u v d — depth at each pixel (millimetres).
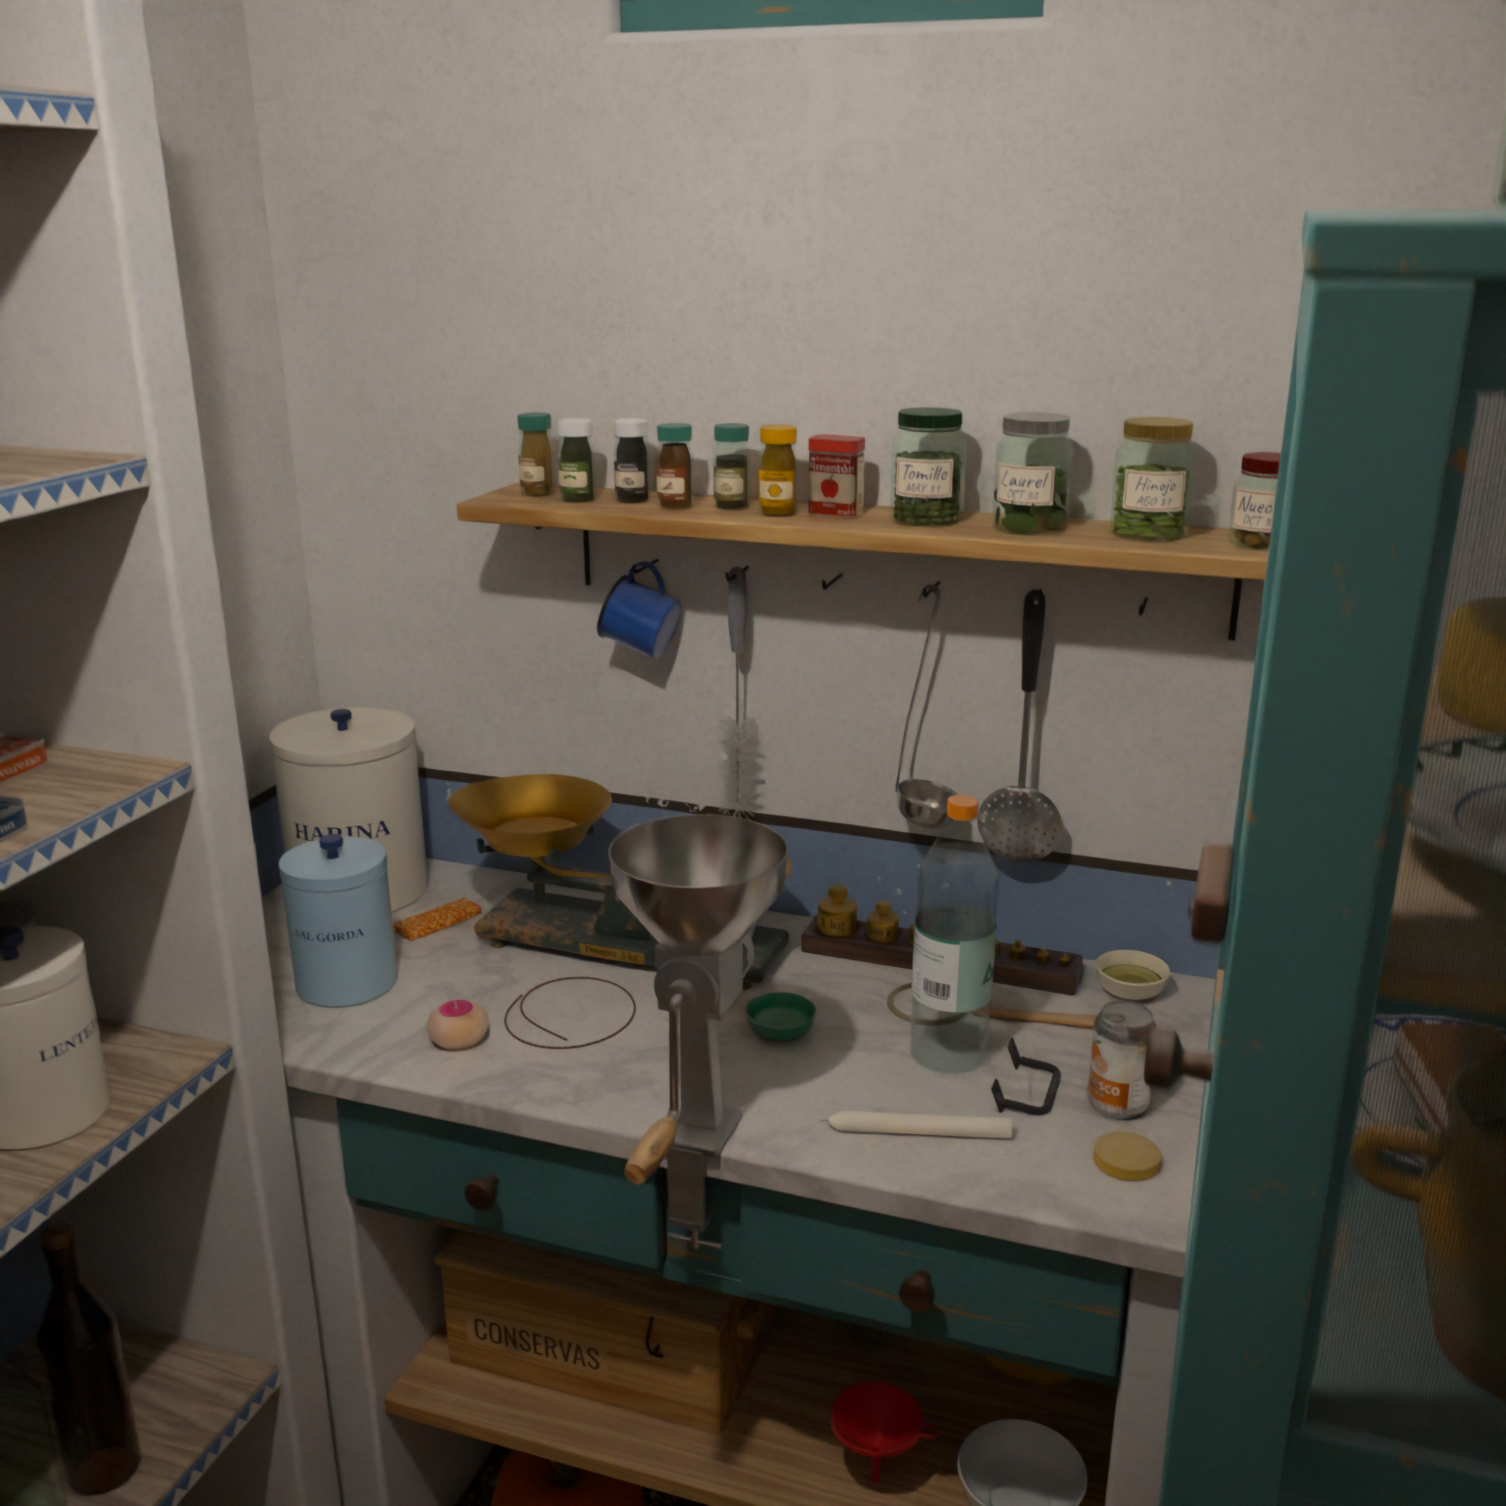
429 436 2016
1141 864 1888
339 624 2170
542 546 2017
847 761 1975
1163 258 1642
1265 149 1574
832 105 1702
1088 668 1824
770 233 1774
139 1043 1603
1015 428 1640
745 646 1967
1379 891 614
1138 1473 1554
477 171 1866
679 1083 1496
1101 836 1893
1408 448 526
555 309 1895
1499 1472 692
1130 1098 1593
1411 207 1548
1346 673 559
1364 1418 776
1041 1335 1523
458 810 1948
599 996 1861
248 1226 1695
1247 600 1735
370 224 1938
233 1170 1672
